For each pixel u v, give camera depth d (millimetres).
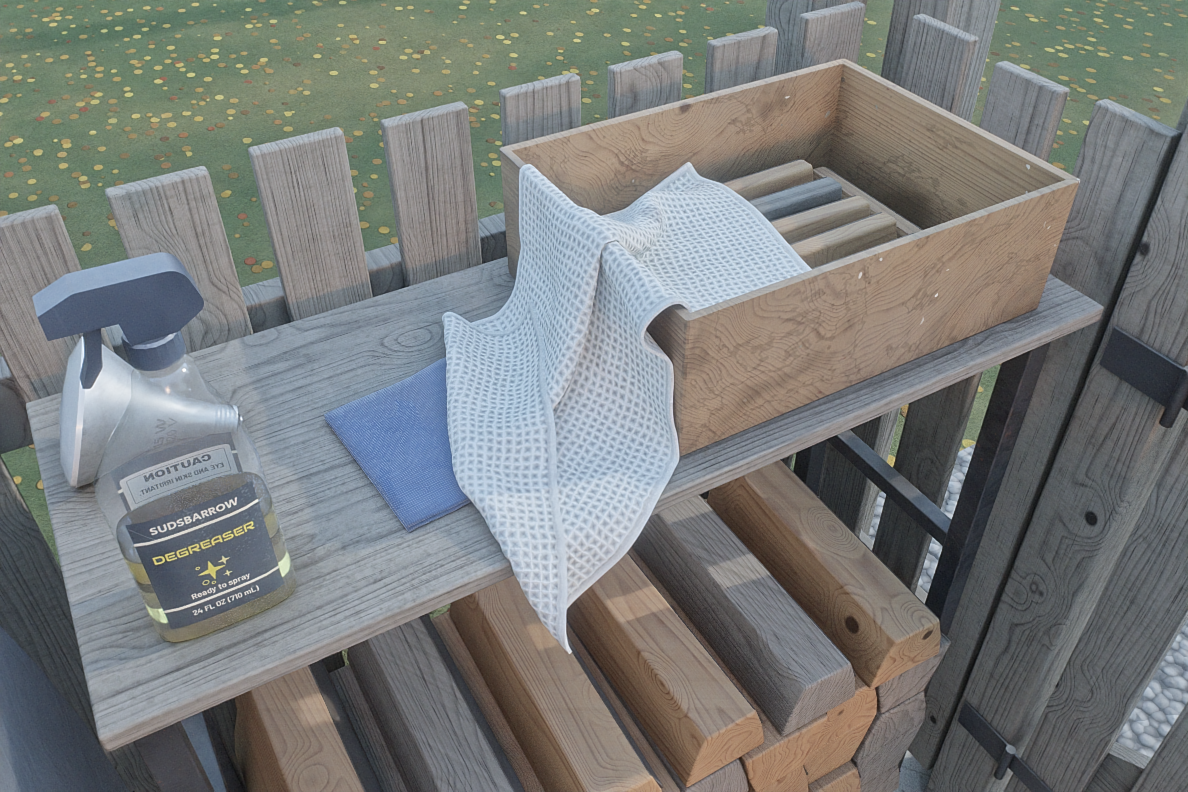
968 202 1018
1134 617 1163
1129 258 1034
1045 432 1200
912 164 1069
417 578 746
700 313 757
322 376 926
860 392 902
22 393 949
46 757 770
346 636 712
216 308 998
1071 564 1221
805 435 861
